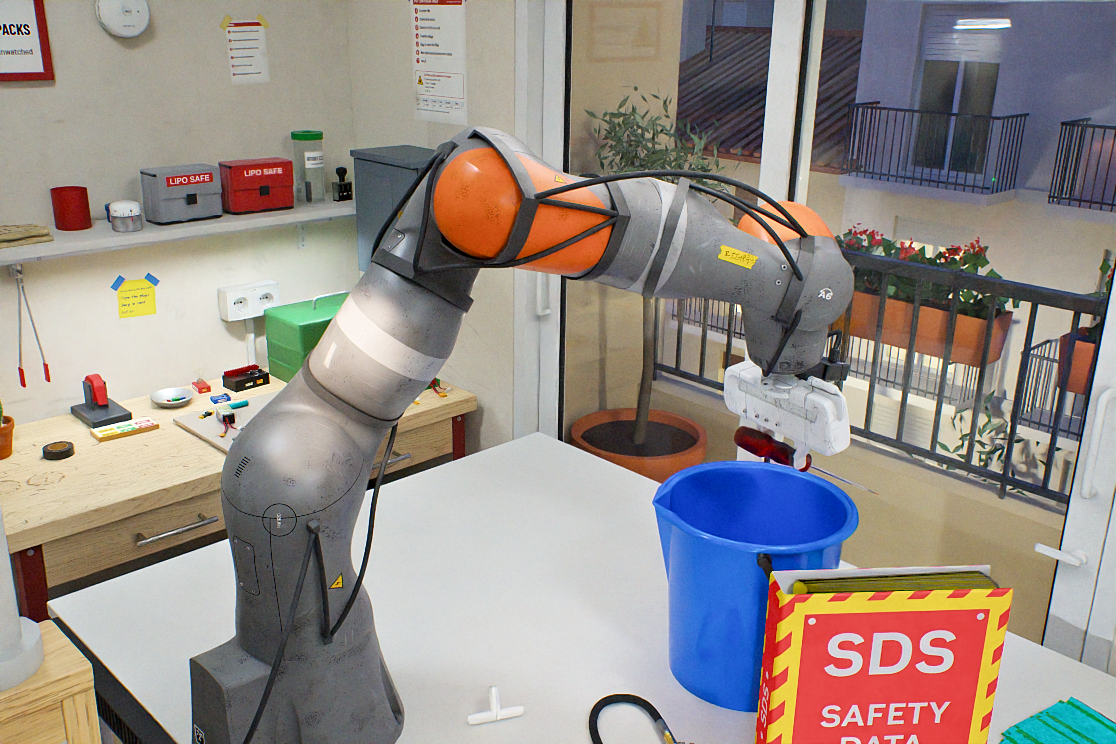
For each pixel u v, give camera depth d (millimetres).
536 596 1729
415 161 2425
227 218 2489
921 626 1184
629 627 1649
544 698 1478
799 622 1168
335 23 2748
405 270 1183
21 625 419
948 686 1214
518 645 1598
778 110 1896
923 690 1213
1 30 2222
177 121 2527
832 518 1513
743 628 1410
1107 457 1612
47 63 2287
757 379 1413
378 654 1381
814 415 1340
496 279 2556
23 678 404
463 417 2680
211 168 2436
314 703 1300
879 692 1208
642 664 1558
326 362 1221
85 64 2356
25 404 2449
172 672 1523
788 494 1578
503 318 2568
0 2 2208
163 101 2493
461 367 2735
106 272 2500
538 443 2325
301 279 2865
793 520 1581
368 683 1347
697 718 1444
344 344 1194
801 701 1203
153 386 2651
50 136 2343
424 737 1397
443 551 1864
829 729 1219
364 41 2736
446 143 1175
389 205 2520
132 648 1577
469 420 2760
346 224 2920
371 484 3193
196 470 2213
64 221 2316
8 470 2200
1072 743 1391
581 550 1876
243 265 2737
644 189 1208
